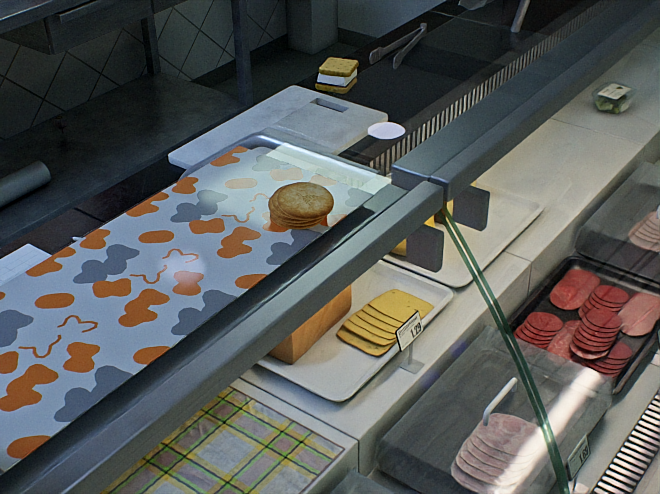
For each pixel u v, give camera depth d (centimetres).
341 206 110.8
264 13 439.2
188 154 183.4
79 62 359.6
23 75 340.6
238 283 98.4
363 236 105.4
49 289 98.0
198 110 356.3
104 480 79.1
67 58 354.3
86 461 78.2
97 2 280.0
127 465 81.0
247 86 355.8
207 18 409.0
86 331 92.2
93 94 370.6
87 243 105.0
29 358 89.0
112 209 169.9
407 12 434.5
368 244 104.1
